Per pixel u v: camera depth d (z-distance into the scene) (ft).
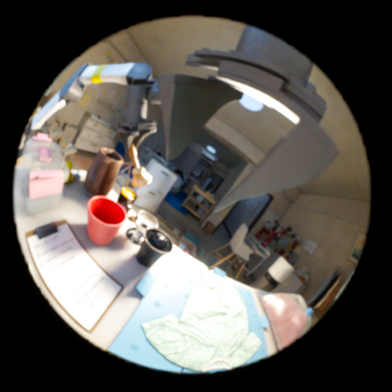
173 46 2.201
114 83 4.206
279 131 5.352
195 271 1.167
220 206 0.250
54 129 1.680
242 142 9.341
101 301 0.280
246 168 10.105
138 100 0.627
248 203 16.043
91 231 0.585
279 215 9.934
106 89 4.116
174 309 0.549
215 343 0.261
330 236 2.902
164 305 0.547
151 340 0.190
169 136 0.264
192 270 1.156
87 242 0.578
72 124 3.588
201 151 22.297
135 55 2.675
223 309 0.713
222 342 0.271
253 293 1.226
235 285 1.253
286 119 3.984
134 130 0.766
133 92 0.561
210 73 4.192
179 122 0.248
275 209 9.967
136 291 0.550
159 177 6.206
